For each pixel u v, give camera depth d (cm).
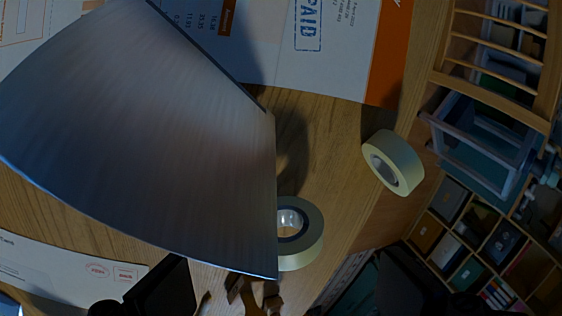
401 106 18.4
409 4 12.6
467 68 136.9
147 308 5.3
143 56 6.1
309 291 29.3
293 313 32.0
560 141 91.9
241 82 12.5
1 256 8.8
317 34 11.7
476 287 152.9
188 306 8.1
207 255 5.6
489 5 109.8
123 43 5.4
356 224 24.5
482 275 150.8
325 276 28.5
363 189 21.8
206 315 23.3
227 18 9.7
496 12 107.8
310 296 30.5
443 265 172.5
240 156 8.7
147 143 5.3
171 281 7.2
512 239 113.5
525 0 20.5
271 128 11.9
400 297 6.4
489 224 156.5
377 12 12.2
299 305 30.9
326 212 21.1
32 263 10.9
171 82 6.9
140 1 6.5
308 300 31.1
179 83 7.2
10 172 7.9
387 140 15.3
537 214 110.7
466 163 146.0
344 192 20.7
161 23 7.3
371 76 14.0
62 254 12.1
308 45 11.8
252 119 10.6
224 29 10.0
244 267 6.5
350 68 13.3
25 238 9.9
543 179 67.2
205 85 8.4
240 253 6.6
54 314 14.3
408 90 17.9
